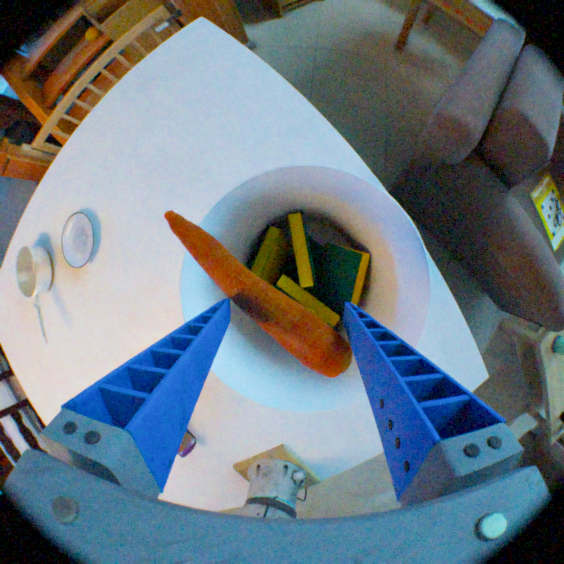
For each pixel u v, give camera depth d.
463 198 0.574
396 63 1.051
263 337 0.396
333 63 1.101
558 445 0.791
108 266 0.597
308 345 0.141
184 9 0.503
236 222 0.307
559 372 0.732
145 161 0.552
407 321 0.259
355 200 0.271
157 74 0.521
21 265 0.589
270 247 0.414
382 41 1.036
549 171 0.634
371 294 0.407
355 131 1.145
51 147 0.642
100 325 0.623
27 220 0.633
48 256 0.612
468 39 0.919
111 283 0.601
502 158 0.488
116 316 0.610
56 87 0.750
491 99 0.382
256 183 0.246
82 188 0.584
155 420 0.062
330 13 1.040
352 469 1.364
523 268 0.562
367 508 1.401
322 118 0.494
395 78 1.069
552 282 0.517
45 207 0.613
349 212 0.334
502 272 0.693
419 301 0.243
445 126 0.435
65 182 0.591
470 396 0.061
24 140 0.775
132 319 0.604
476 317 1.170
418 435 0.055
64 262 0.620
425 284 0.232
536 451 0.955
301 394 0.281
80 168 0.579
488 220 0.562
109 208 0.578
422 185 0.692
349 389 0.267
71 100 0.549
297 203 0.356
